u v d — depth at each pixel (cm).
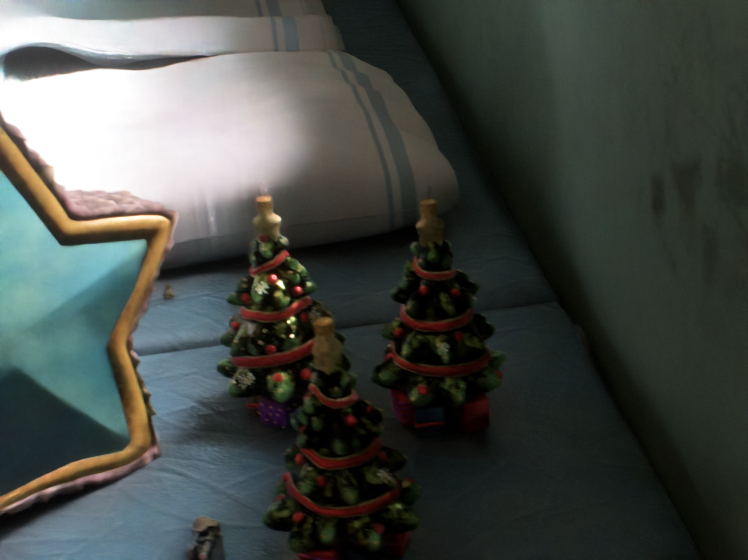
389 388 99.1
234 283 119.8
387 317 115.6
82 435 91.2
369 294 117.7
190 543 81.4
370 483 83.0
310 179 120.8
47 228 85.0
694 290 93.4
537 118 133.1
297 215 121.2
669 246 97.5
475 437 99.0
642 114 99.6
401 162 124.3
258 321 97.2
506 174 151.7
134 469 95.3
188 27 162.2
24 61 162.7
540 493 93.0
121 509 91.9
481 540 88.8
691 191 91.3
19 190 82.8
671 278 98.1
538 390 104.1
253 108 129.1
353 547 84.2
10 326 84.8
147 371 107.1
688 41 87.8
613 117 107.1
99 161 118.4
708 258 89.7
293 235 122.0
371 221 123.2
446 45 180.2
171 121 127.4
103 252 88.7
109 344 91.0
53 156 118.0
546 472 95.2
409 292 96.3
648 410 108.4
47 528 89.9
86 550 88.0
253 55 140.6
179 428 100.0
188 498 93.0
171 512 91.7
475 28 158.6
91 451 92.1
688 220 92.7
